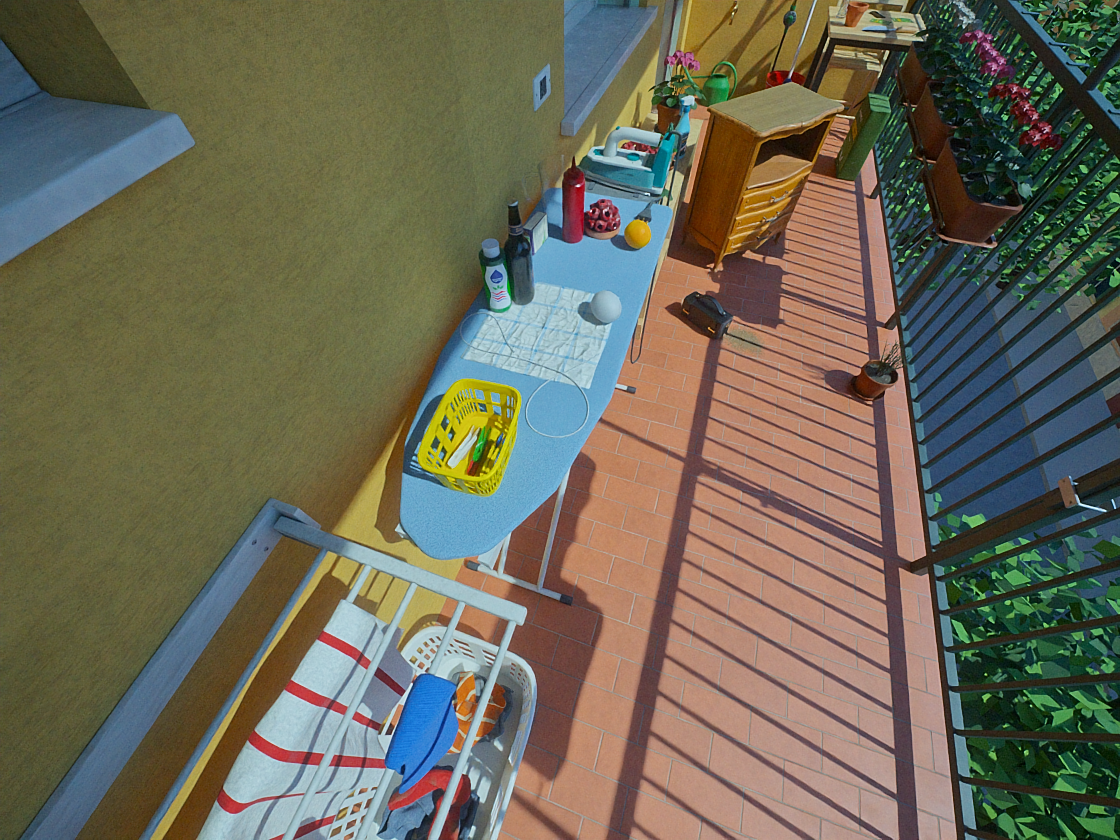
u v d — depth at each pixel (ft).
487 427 2.723
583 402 2.832
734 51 11.286
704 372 6.644
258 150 1.586
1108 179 16.204
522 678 4.071
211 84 1.382
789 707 4.251
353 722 2.156
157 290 1.394
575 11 5.900
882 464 5.718
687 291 7.677
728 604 4.796
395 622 1.821
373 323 2.468
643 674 4.437
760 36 10.886
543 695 4.350
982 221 4.788
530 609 4.805
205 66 1.352
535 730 4.189
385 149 2.198
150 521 1.561
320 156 1.846
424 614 4.374
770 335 7.052
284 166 1.701
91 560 1.407
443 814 1.475
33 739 1.366
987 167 4.561
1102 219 17.193
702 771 3.988
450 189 2.850
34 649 1.313
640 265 3.598
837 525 5.270
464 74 2.660
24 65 1.272
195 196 1.428
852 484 5.568
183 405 1.570
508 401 2.848
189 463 1.648
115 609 1.518
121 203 1.245
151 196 1.311
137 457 1.465
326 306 2.102
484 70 2.856
